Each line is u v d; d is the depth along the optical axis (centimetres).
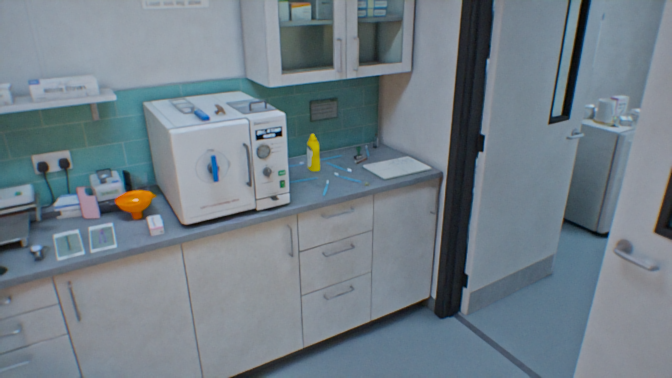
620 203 158.1
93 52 205.0
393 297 269.6
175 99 215.0
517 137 254.6
